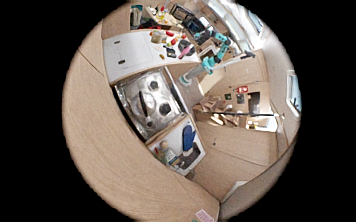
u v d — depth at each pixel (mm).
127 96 399
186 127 614
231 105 1424
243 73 903
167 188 103
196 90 1993
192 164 718
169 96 600
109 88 265
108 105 120
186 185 219
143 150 196
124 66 326
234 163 497
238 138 777
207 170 609
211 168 610
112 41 196
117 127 124
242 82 1022
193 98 1915
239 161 476
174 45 562
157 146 482
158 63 481
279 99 274
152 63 452
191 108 1847
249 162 374
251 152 454
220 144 896
